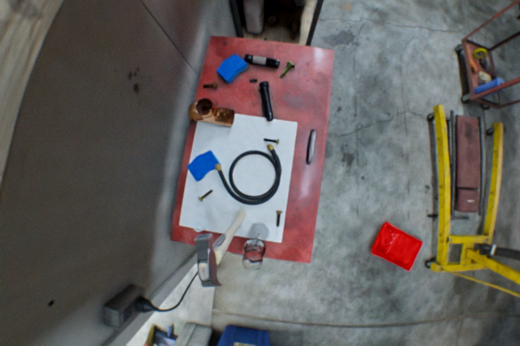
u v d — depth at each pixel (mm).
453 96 1567
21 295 169
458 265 1228
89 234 288
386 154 1501
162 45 427
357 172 1484
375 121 1534
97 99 281
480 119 1453
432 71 1595
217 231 583
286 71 636
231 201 594
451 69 1601
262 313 1354
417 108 1549
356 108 1547
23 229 172
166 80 474
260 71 647
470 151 1411
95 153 293
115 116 328
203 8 589
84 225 277
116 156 344
